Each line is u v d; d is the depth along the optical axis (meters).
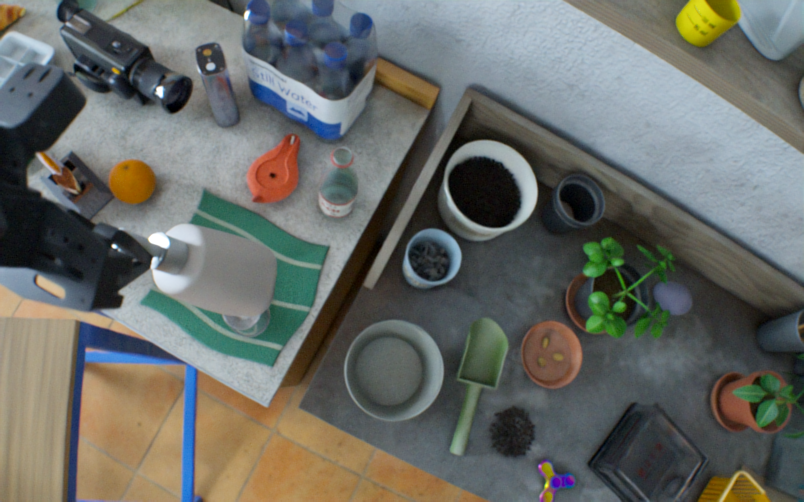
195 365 0.686
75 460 0.631
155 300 0.699
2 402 0.601
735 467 0.817
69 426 0.619
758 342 0.898
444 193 0.804
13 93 0.249
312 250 0.763
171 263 0.394
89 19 0.704
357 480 1.488
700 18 0.373
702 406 0.842
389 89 0.881
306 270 0.753
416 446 0.743
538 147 0.832
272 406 1.513
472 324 0.778
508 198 0.832
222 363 0.693
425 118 0.872
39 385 0.618
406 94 0.871
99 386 1.433
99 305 0.263
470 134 0.893
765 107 0.395
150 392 1.458
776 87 0.406
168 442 1.424
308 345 0.958
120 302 0.279
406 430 0.747
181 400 1.468
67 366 0.633
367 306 0.795
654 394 0.833
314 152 0.816
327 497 1.458
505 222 0.840
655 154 0.759
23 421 0.600
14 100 0.245
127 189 0.685
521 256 0.868
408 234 0.844
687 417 0.831
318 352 1.588
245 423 1.483
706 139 0.677
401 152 0.843
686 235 0.839
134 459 1.389
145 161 0.761
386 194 0.930
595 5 0.397
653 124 0.707
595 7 0.399
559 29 0.643
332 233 0.780
